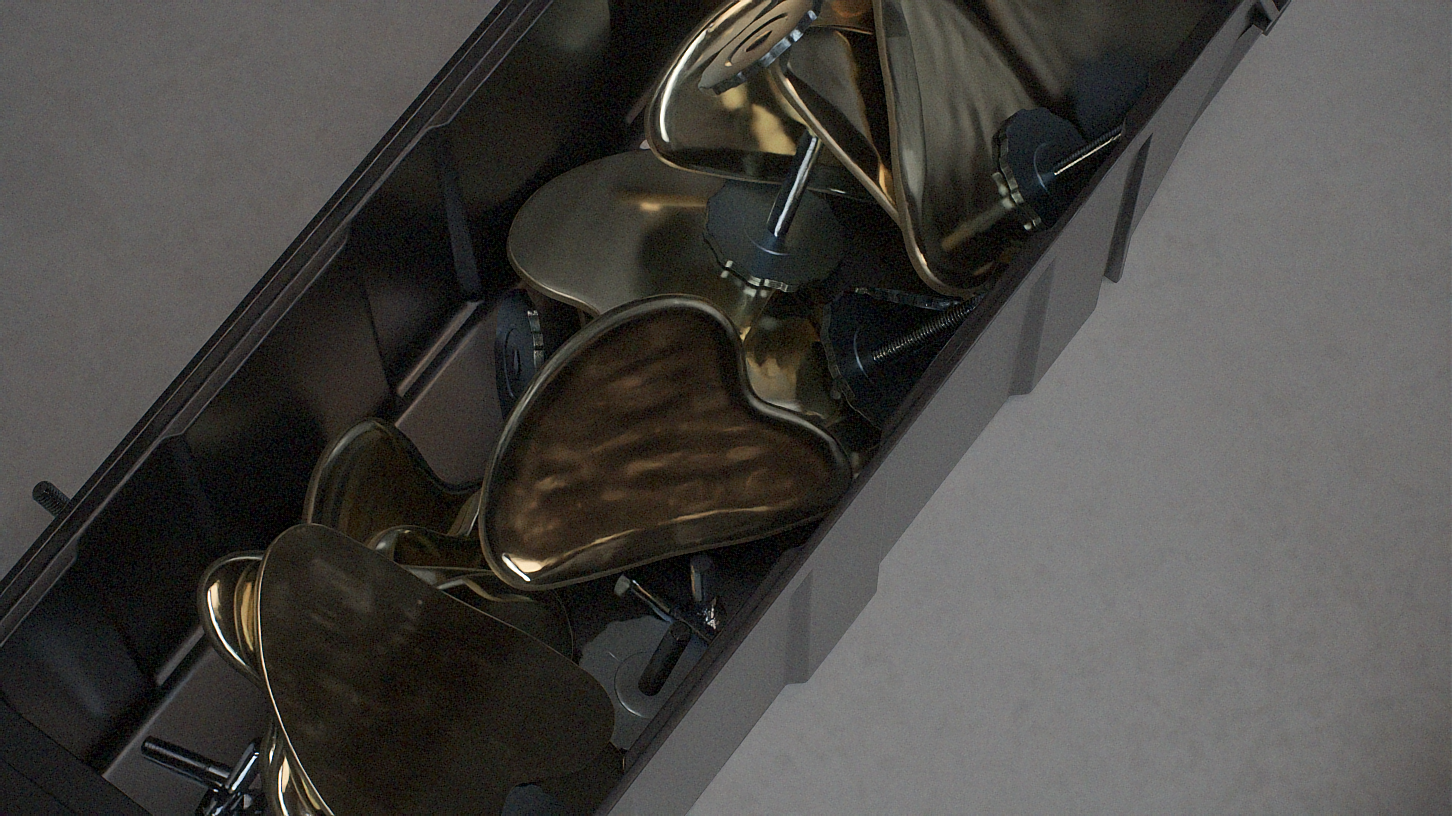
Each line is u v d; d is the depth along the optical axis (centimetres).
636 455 89.9
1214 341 96.9
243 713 92.8
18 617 82.7
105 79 99.8
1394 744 93.0
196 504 88.3
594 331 90.9
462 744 87.1
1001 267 93.2
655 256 93.9
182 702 92.9
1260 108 99.2
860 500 83.3
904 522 93.6
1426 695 93.4
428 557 90.2
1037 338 91.8
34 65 99.9
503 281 96.7
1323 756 92.9
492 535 88.5
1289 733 93.1
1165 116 90.2
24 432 96.2
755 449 90.7
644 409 90.4
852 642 94.0
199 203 98.5
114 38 100.2
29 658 84.2
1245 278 97.5
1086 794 92.6
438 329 96.0
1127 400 96.3
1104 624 94.1
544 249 93.1
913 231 91.0
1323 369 96.6
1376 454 95.7
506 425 89.6
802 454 90.9
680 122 94.5
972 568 94.7
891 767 92.9
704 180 95.9
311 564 86.5
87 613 85.7
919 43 93.9
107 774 92.2
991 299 85.2
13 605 82.7
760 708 91.9
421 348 95.8
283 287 85.4
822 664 93.8
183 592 91.6
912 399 84.4
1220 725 93.2
